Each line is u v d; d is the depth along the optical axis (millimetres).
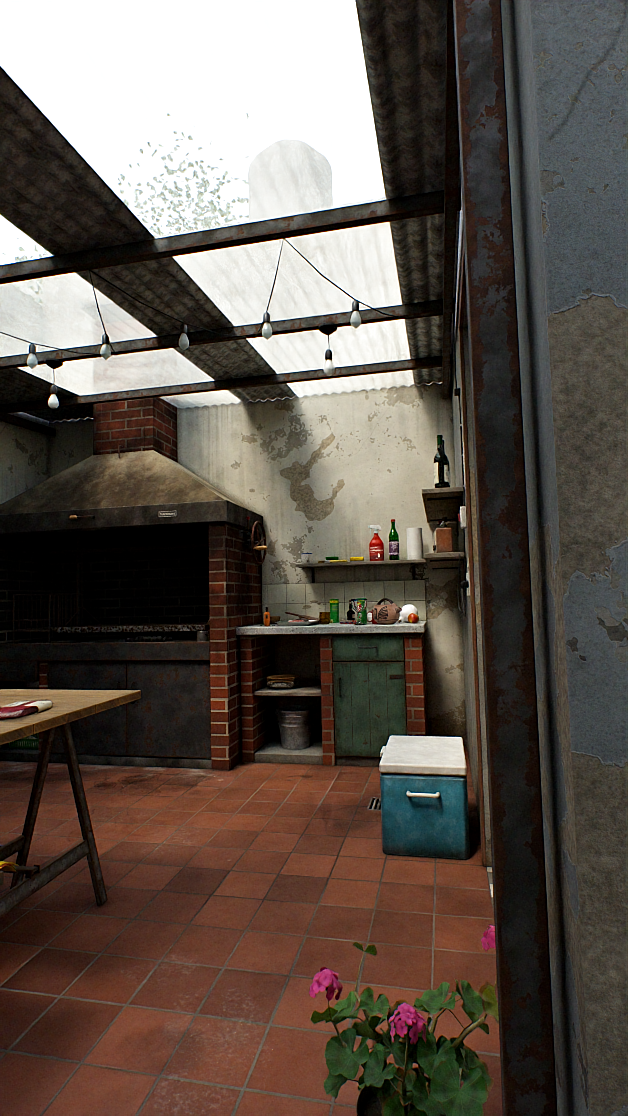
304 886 2204
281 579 4556
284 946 1823
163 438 4571
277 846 2570
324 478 4533
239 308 5101
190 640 4299
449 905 2041
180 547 4320
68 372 5080
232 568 3948
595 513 651
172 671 3884
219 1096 1273
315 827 2774
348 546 4459
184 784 3485
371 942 1833
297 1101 1256
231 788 3388
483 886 2168
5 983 1675
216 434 4748
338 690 3814
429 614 4299
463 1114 851
